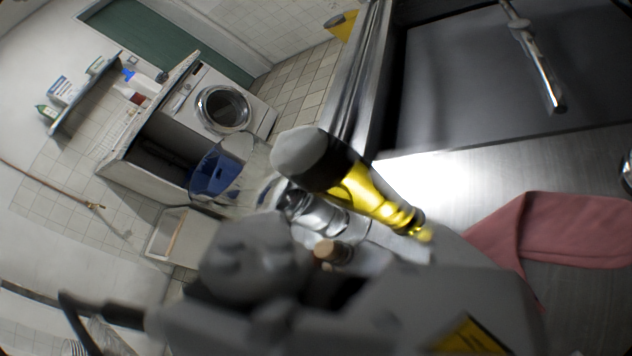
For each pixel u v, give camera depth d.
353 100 0.438
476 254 0.082
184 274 2.134
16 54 1.465
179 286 2.086
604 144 0.194
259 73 3.529
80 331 0.058
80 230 1.800
